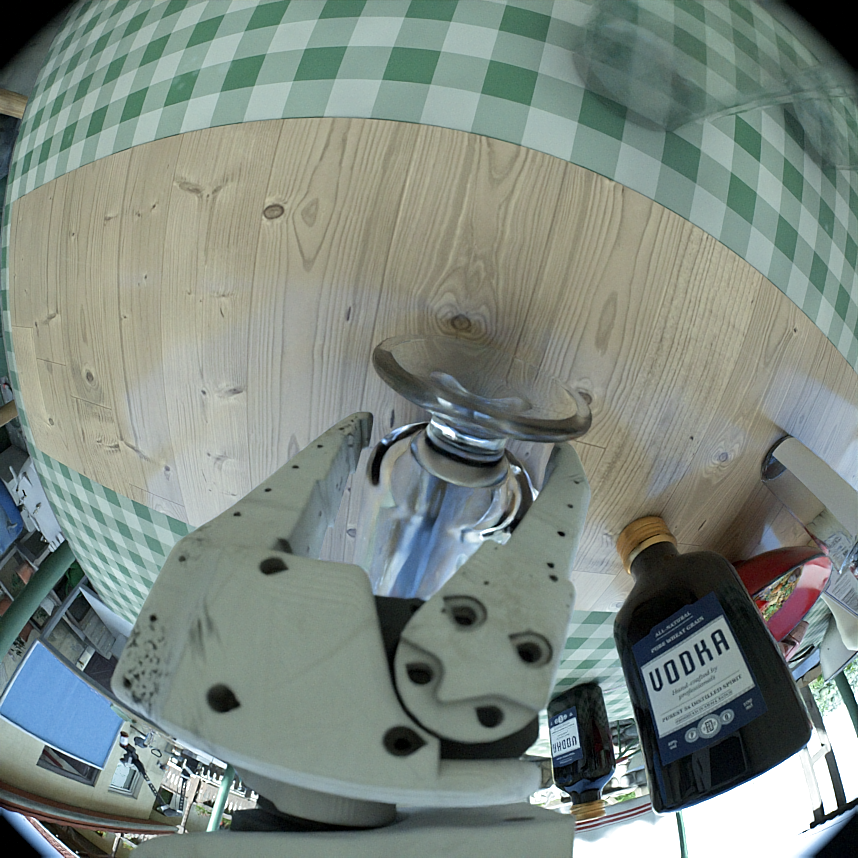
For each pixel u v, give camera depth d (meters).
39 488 0.644
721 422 0.130
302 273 0.115
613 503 0.154
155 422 0.151
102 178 0.086
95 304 0.119
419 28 0.064
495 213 0.102
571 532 0.071
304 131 0.088
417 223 0.106
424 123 0.087
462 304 0.118
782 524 0.158
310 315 0.123
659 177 0.086
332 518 0.087
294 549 0.065
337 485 0.091
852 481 0.136
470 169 0.095
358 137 0.090
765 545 0.168
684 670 0.083
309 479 0.079
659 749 0.069
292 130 0.088
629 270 0.106
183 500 0.175
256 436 0.150
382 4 0.057
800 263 0.086
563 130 0.084
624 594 0.188
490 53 0.070
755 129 0.059
